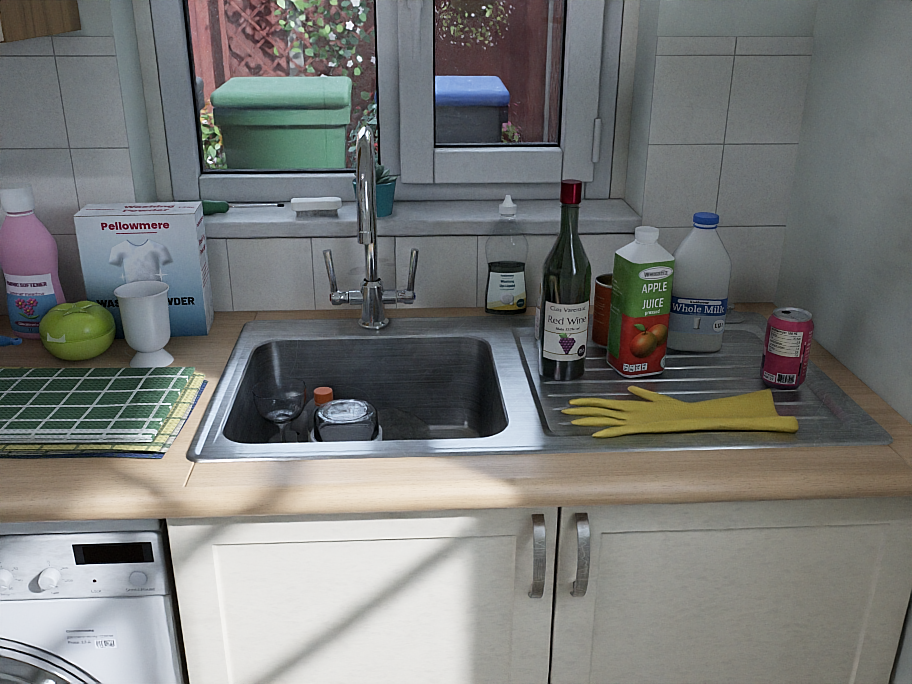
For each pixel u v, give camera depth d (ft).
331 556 3.776
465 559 3.822
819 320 4.944
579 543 3.693
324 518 3.681
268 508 3.504
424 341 4.998
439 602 3.901
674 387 4.421
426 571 3.834
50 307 4.874
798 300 5.204
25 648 3.958
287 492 3.512
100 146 4.939
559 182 5.613
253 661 3.966
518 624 3.952
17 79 4.779
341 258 5.268
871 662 4.160
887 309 4.244
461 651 4.013
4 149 4.915
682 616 4.011
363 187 4.193
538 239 5.295
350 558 3.785
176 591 3.780
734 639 4.080
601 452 3.789
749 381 4.490
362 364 5.020
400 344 4.996
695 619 4.022
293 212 5.330
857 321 4.528
